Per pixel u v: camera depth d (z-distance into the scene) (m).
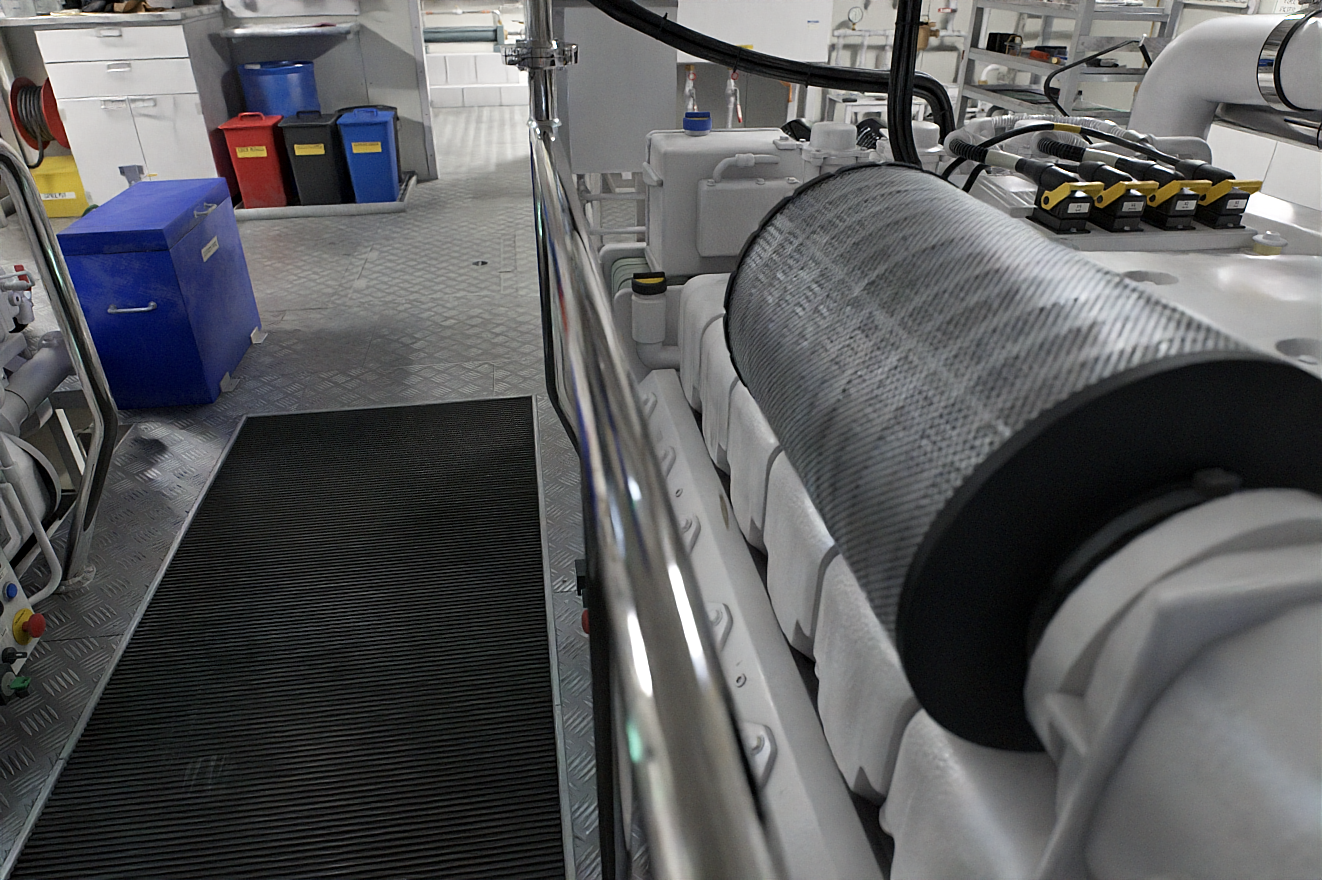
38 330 2.792
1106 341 0.471
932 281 0.609
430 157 4.599
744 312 0.839
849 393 0.607
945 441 0.493
